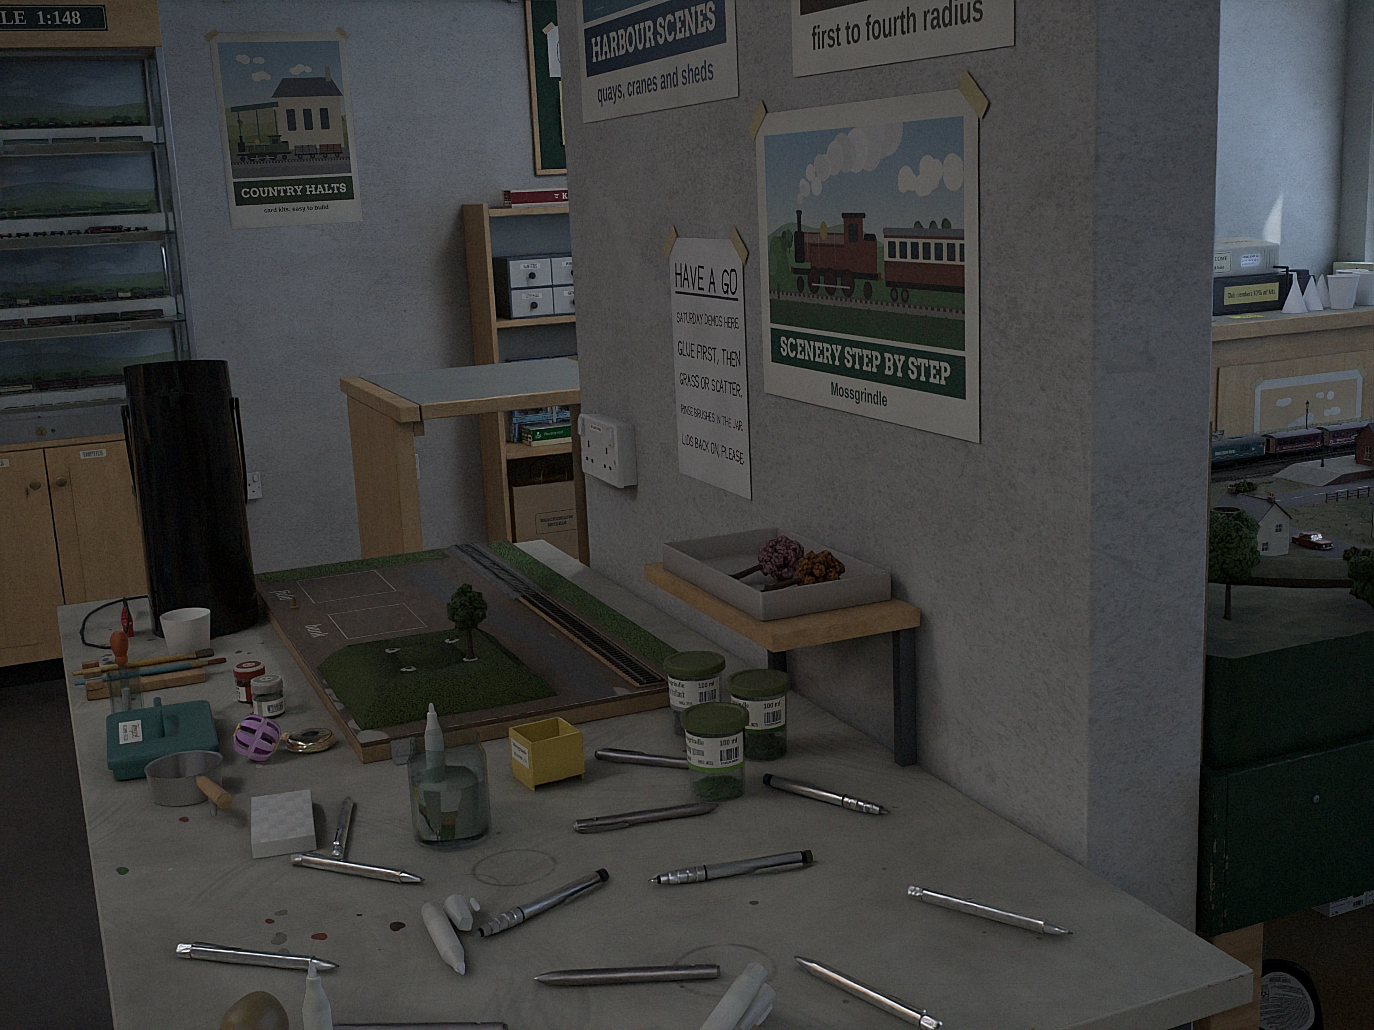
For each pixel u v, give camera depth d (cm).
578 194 219.3
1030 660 131.4
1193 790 131.1
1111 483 121.7
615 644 183.4
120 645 171.5
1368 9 648.5
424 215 515.3
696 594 154.6
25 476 440.4
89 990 275.0
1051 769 130.6
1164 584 125.7
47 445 441.3
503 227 525.6
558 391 342.9
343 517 522.4
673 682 158.7
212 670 190.2
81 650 201.4
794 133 157.7
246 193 491.1
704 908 122.2
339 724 166.7
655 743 158.6
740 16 165.9
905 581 148.9
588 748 158.1
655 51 187.6
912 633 146.8
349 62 496.8
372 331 515.2
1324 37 655.2
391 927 121.4
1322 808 135.7
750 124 166.4
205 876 132.2
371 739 156.6
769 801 142.5
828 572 148.5
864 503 154.4
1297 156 660.8
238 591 206.0
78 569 450.7
